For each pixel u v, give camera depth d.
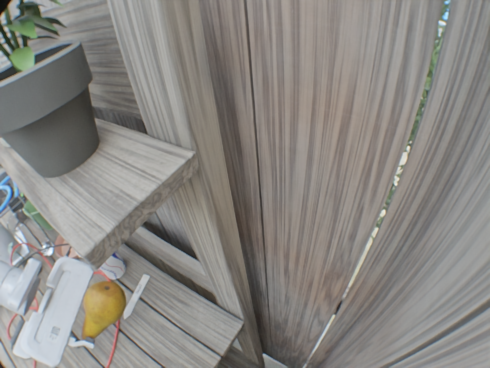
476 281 0.091
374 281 0.343
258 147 0.301
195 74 0.197
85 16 0.210
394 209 0.251
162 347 0.493
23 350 0.304
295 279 0.463
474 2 0.113
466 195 0.140
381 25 0.157
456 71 0.146
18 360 0.446
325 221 0.321
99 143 0.250
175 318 0.540
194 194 0.280
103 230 0.169
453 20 0.127
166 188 0.207
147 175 0.207
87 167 0.222
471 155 0.149
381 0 0.146
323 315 0.506
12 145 0.179
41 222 0.700
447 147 0.183
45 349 0.325
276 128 0.269
